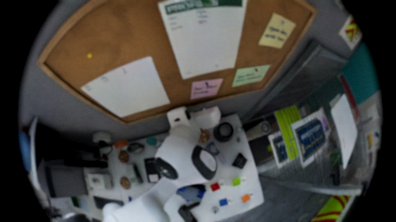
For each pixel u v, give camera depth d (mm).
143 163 673
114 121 414
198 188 523
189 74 290
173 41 184
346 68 373
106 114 316
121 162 660
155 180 628
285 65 365
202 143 723
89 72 156
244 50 249
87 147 613
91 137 476
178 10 126
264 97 678
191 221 469
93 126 380
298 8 106
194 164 267
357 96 306
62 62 88
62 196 219
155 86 294
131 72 218
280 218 1081
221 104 590
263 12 141
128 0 79
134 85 260
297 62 322
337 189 137
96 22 81
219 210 565
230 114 818
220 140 709
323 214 498
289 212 1097
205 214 557
